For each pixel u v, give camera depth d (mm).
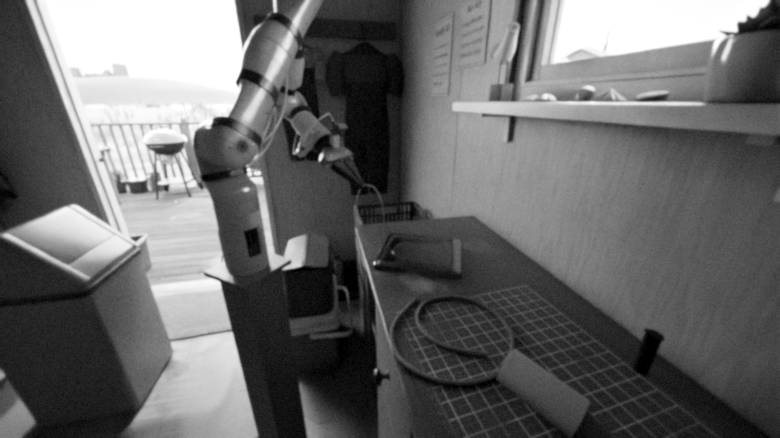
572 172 659
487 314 597
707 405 422
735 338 411
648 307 522
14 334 1055
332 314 1371
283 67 628
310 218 2134
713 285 430
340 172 836
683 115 331
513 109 621
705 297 441
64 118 1615
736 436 383
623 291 565
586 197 629
